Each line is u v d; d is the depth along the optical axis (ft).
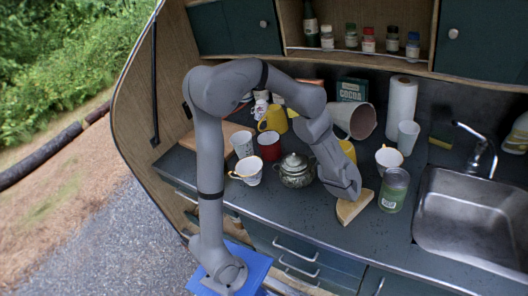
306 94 1.528
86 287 4.918
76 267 5.409
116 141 2.910
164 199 3.724
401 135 2.469
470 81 1.843
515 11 1.398
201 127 1.213
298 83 1.520
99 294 4.748
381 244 1.921
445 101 2.708
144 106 3.101
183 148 3.554
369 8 2.570
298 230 2.214
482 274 1.472
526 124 2.003
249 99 4.209
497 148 2.354
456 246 1.997
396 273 1.755
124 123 2.899
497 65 1.645
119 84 2.768
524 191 1.873
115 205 7.116
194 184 2.932
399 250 1.832
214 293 1.744
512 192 1.963
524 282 1.364
